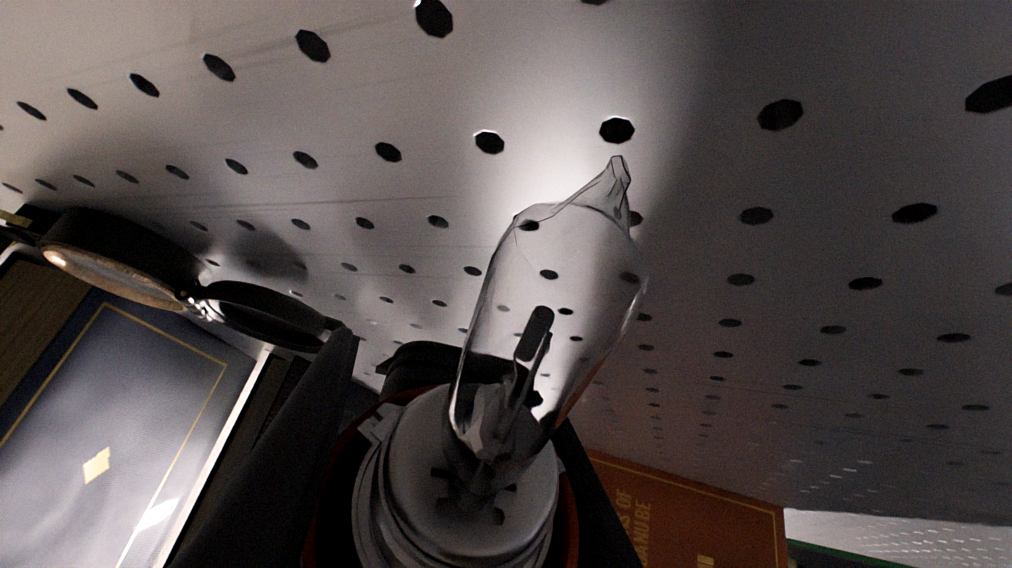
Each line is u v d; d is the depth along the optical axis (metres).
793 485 0.311
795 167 0.075
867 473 0.237
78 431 0.234
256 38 0.078
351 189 0.112
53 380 0.218
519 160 0.089
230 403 0.348
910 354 0.120
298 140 0.100
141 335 0.260
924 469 0.207
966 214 0.075
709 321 0.130
